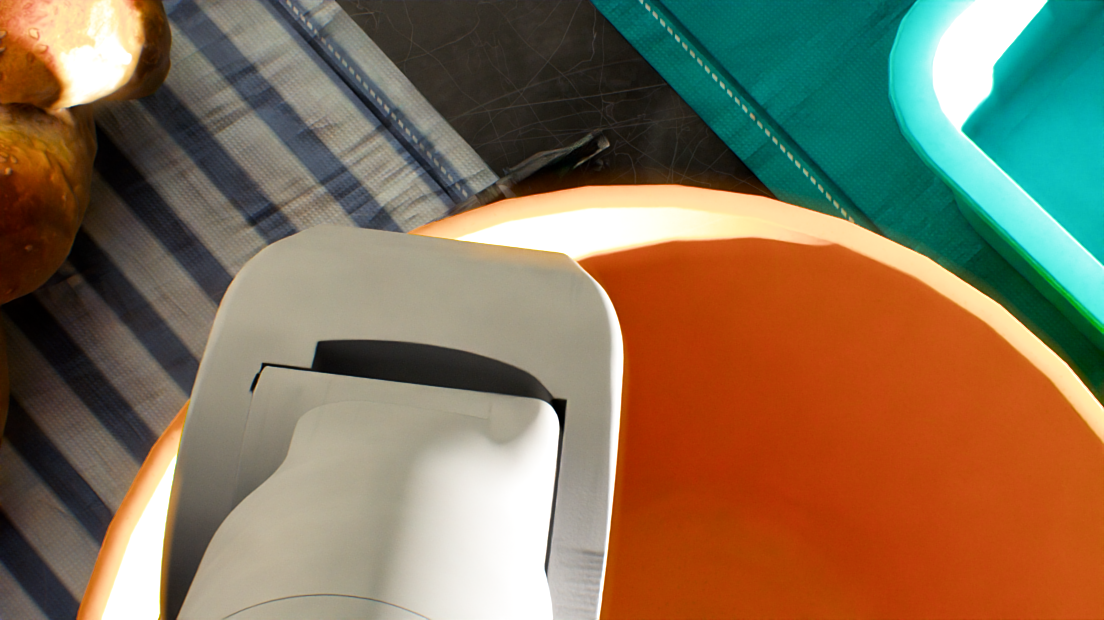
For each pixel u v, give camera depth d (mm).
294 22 743
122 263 723
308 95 736
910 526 665
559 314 518
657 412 676
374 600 387
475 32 743
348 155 732
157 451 602
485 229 616
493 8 745
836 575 691
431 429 465
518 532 449
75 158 692
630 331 651
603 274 635
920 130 643
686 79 738
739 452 682
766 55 739
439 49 741
